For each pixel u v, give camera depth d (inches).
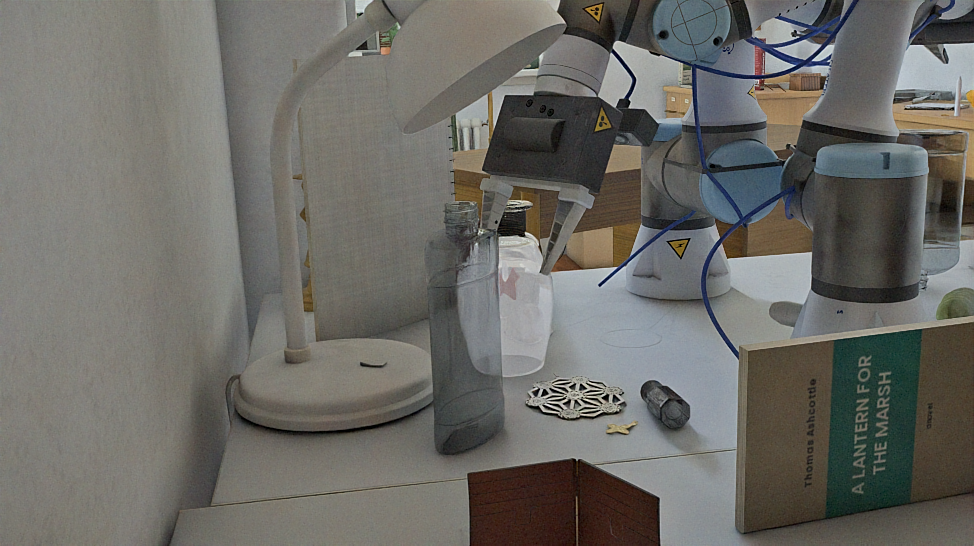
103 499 19.61
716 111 39.53
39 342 16.30
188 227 33.36
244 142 48.92
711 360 36.58
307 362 34.24
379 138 40.16
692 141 40.27
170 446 27.12
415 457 29.02
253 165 49.24
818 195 32.65
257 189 49.55
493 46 27.02
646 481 26.87
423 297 43.24
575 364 36.74
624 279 49.30
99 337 20.27
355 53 172.45
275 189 32.94
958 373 24.46
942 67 126.27
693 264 44.84
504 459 28.64
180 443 28.71
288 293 33.75
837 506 24.38
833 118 35.58
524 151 36.31
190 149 35.21
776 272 49.50
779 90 157.05
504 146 37.15
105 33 22.97
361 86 39.11
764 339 38.83
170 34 32.64
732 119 39.25
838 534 23.65
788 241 103.81
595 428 30.65
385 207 40.90
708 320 41.69
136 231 24.77
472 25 27.16
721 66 39.23
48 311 16.93
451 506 25.86
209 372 35.72
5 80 15.59
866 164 30.96
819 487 24.11
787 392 23.25
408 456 29.11
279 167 32.70
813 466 23.92
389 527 24.87
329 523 25.20
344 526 25.01
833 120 35.53
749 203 39.74
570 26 35.89
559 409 32.07
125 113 24.52
